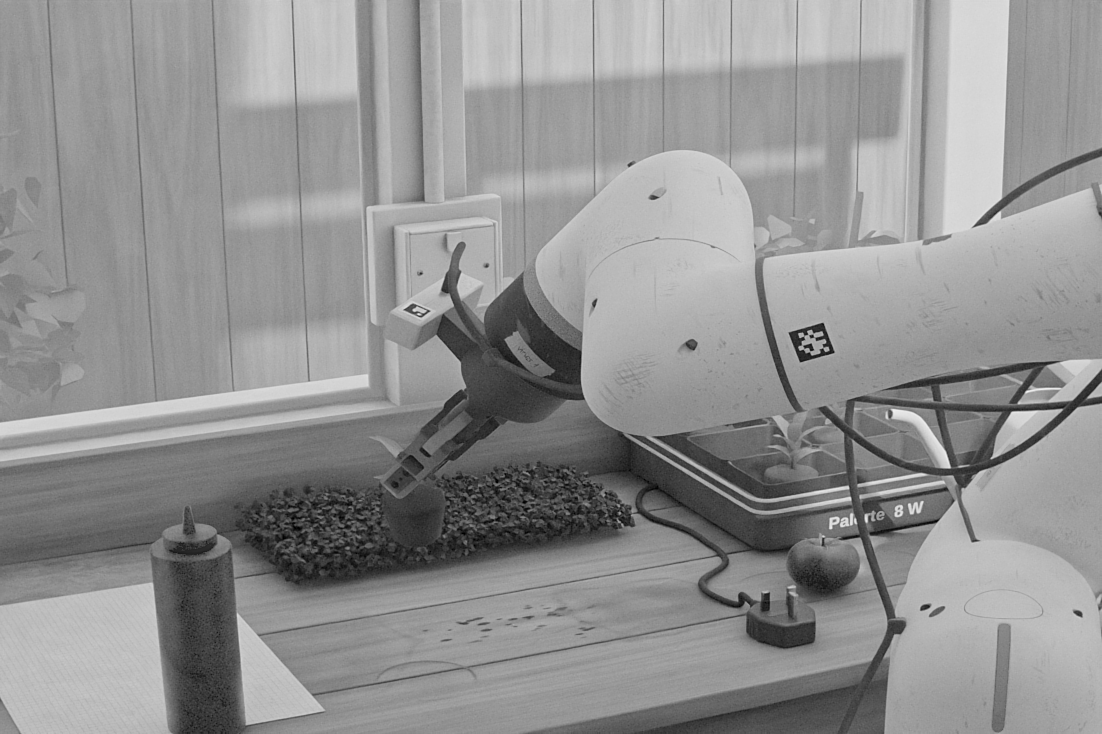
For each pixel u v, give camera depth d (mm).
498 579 1865
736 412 1332
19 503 1880
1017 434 1539
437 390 2071
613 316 1338
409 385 2057
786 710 1711
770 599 1818
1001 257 1280
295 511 1911
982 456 1574
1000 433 1909
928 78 2236
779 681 1668
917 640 1388
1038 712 1339
